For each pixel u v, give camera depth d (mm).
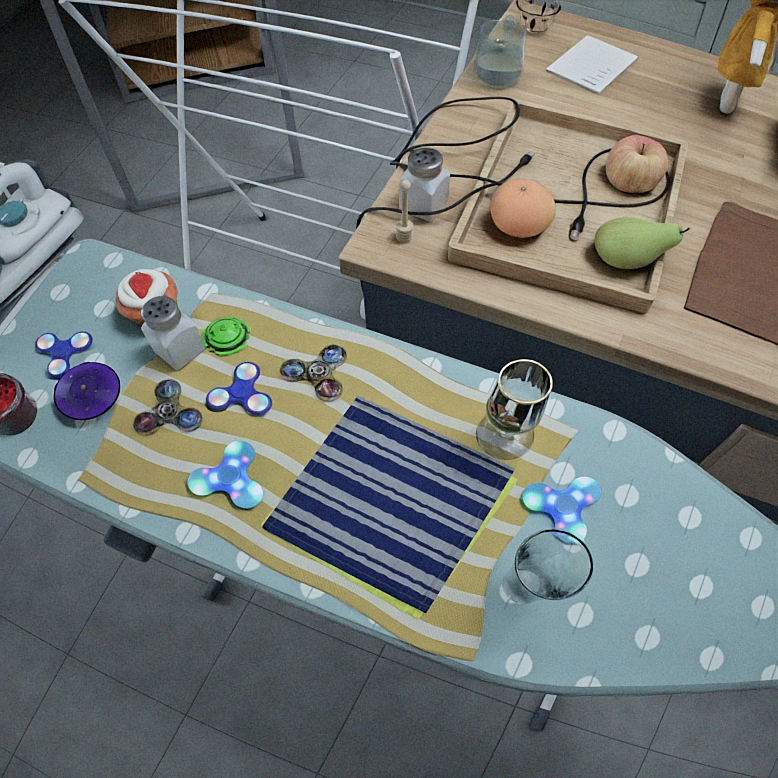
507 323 894
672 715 1445
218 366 878
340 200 2128
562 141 996
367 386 861
